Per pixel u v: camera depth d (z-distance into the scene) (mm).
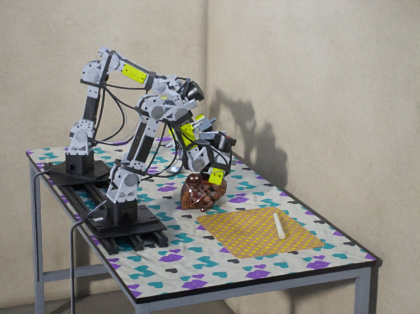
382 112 2975
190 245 3091
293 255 3028
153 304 2769
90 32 4137
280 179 3724
